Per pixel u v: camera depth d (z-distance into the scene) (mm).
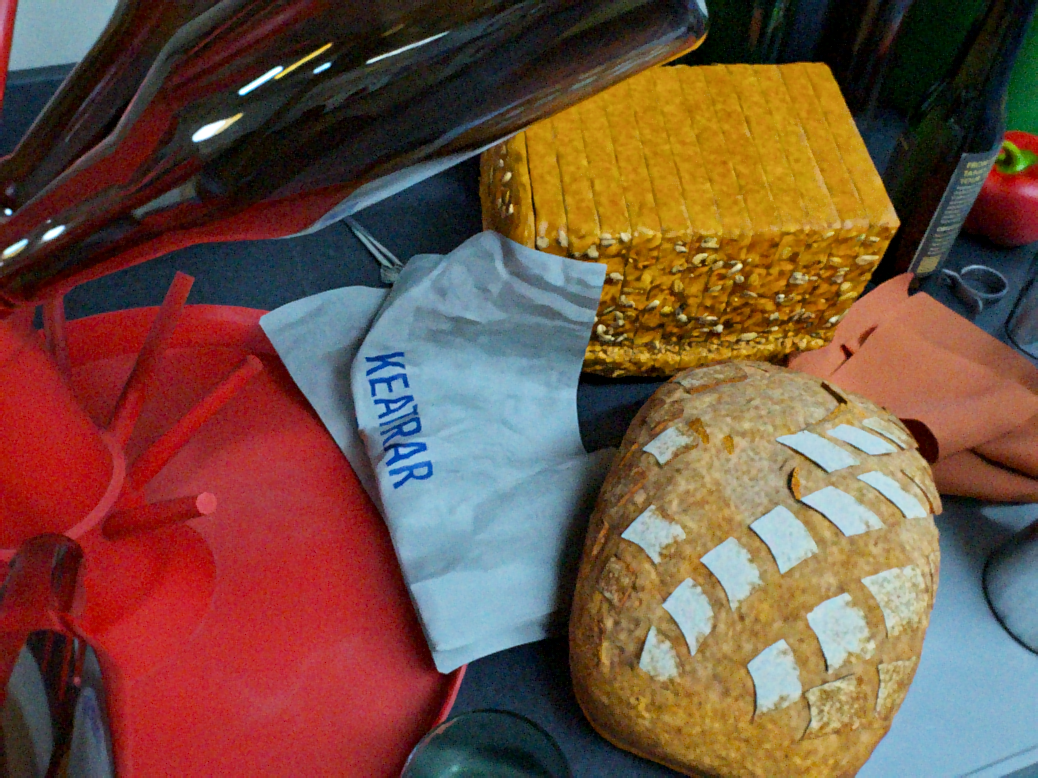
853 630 317
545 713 394
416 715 387
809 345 508
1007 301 597
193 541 438
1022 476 475
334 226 641
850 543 329
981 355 541
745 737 317
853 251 437
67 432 318
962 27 670
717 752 322
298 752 375
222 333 538
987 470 469
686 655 325
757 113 469
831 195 435
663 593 333
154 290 588
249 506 463
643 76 482
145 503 378
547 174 433
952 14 676
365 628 416
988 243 641
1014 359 527
